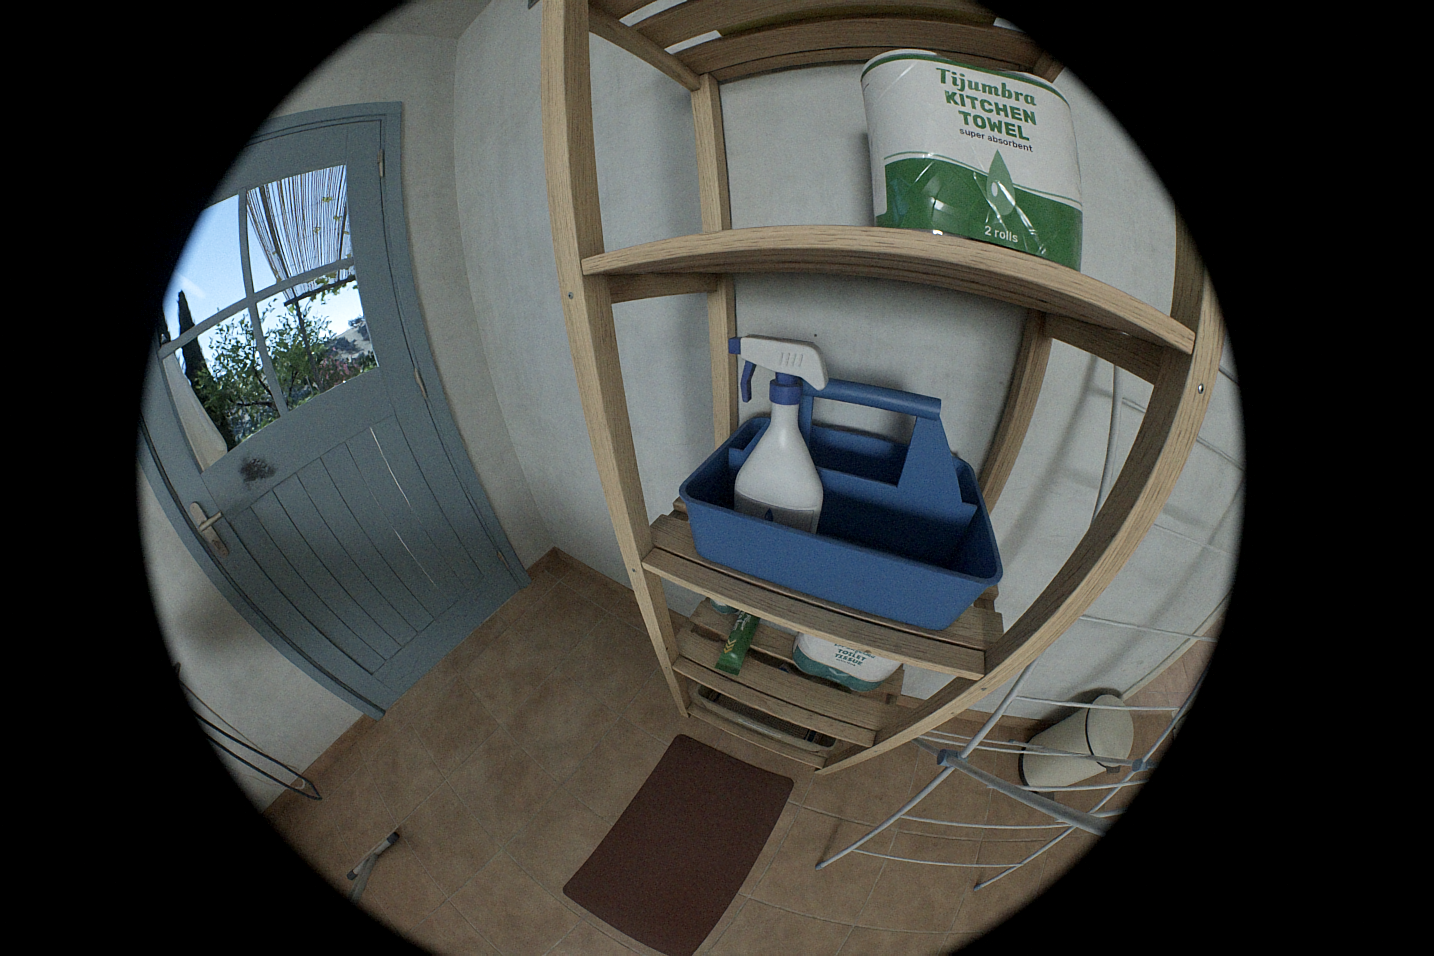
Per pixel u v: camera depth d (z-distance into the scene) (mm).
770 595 354
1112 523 101
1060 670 395
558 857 439
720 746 786
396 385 747
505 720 833
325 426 561
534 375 895
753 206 389
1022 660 175
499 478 1192
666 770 720
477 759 679
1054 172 75
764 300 469
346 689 587
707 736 819
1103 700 260
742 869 425
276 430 415
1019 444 312
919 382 403
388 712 729
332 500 614
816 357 256
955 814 392
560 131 159
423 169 518
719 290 453
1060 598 142
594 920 266
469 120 470
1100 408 227
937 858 290
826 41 139
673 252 186
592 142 182
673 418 698
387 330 666
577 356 283
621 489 354
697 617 715
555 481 1155
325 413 553
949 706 254
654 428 744
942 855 291
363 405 662
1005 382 321
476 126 478
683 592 1071
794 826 525
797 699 517
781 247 153
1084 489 284
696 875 418
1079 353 224
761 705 517
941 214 161
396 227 547
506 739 768
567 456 1015
